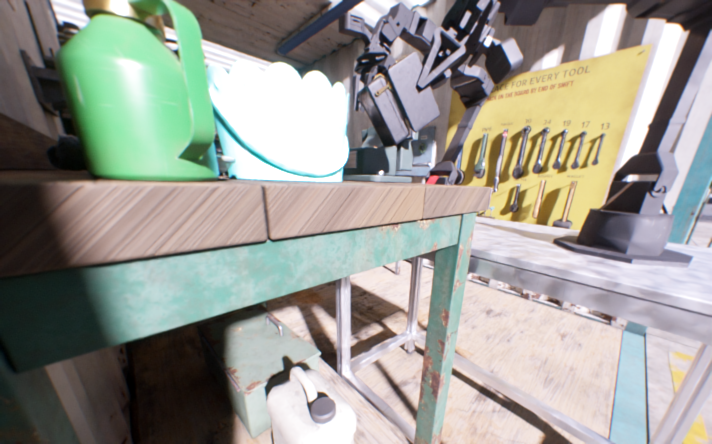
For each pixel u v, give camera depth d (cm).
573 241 55.8
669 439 67.2
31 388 14.3
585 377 124.2
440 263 48.2
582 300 39.0
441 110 228.5
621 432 96.9
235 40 291.5
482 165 204.0
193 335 108.6
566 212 170.8
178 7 14.4
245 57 334.2
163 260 16.3
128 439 81.5
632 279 36.3
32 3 138.1
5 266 11.6
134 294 15.7
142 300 16.0
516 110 183.5
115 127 15.4
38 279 12.9
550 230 73.7
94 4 14.9
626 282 35.1
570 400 110.5
